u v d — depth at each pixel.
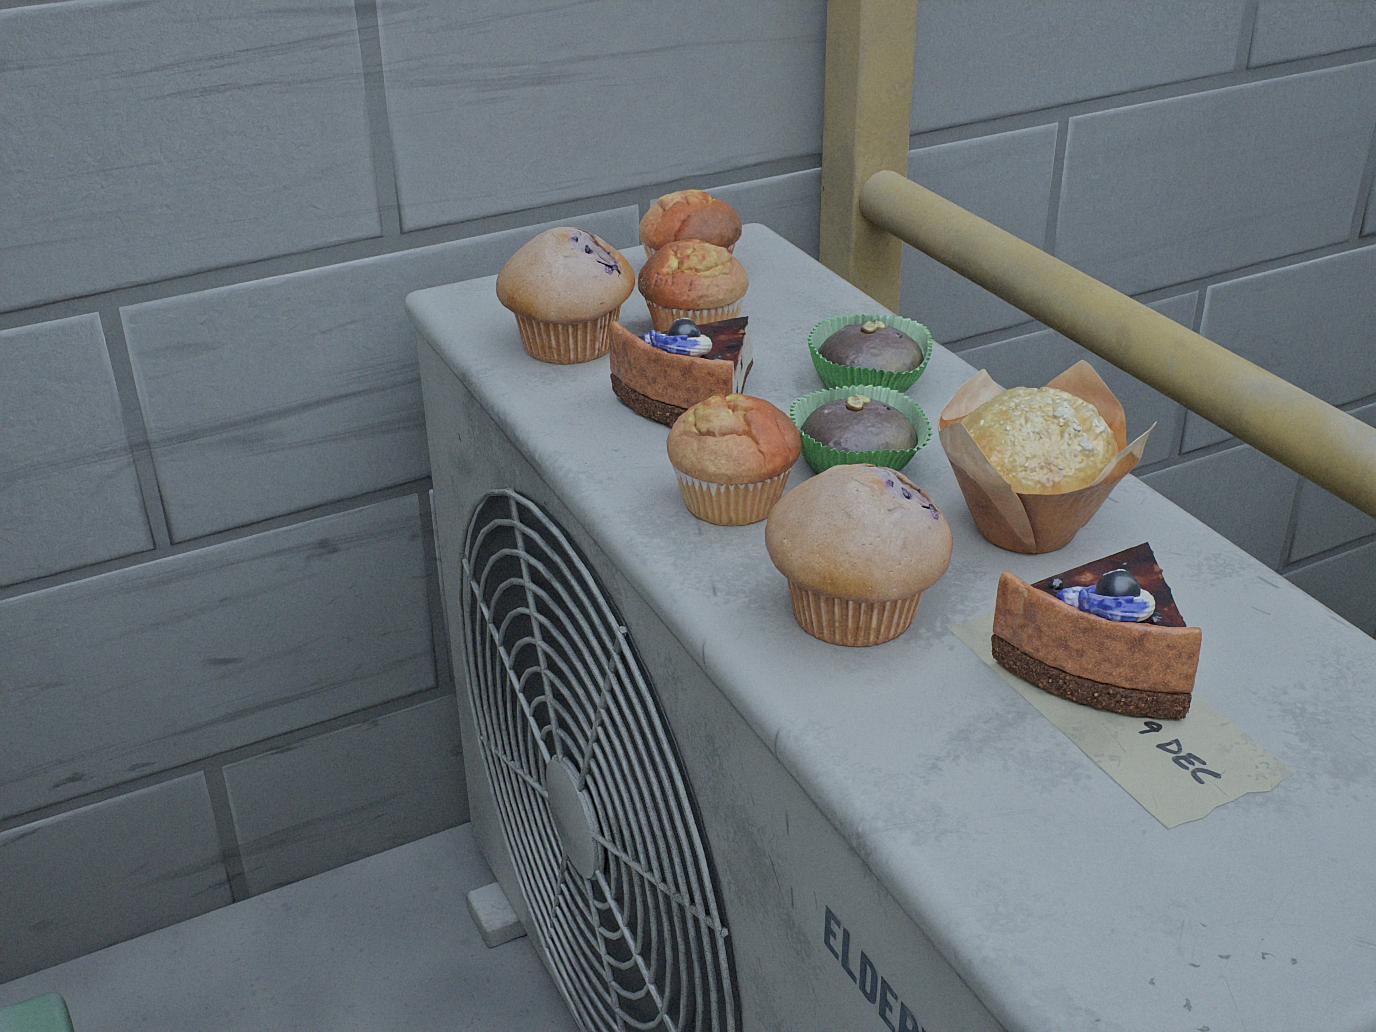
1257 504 1.758
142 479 1.136
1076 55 1.346
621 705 0.878
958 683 0.727
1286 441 0.893
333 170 1.093
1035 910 0.608
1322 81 1.497
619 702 0.880
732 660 0.746
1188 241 1.513
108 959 1.298
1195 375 0.949
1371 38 1.500
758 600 0.785
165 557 1.173
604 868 1.015
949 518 0.847
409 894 1.356
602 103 1.163
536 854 1.146
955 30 1.276
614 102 1.167
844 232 1.251
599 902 1.027
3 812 1.207
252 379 1.136
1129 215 1.461
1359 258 1.641
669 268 1.006
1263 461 1.727
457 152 1.128
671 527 0.844
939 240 1.146
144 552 1.163
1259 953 0.588
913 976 0.648
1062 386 0.844
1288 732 0.695
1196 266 1.535
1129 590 0.683
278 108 1.056
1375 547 1.907
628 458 0.907
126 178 1.031
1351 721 0.700
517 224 1.179
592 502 0.869
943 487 0.875
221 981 1.277
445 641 1.329
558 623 0.973
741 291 1.014
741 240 1.180
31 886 1.250
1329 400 1.730
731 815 0.790
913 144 1.312
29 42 0.967
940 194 1.347
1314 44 1.469
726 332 0.956
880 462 0.859
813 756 0.687
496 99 1.124
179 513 1.159
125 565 1.161
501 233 1.175
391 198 1.123
